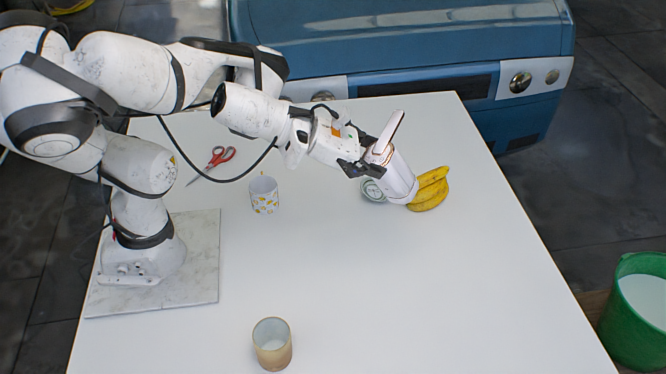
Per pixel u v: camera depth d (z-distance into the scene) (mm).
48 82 664
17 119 645
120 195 1080
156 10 4106
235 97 873
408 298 1185
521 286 1209
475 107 2116
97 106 728
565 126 2975
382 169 979
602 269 2223
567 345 1098
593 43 3699
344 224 1354
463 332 1121
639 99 3177
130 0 4242
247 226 1349
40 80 661
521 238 1318
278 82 974
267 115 892
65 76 673
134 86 717
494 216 1375
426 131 1649
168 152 992
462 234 1328
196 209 1394
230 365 1065
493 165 1527
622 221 2429
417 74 1991
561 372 1054
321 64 1964
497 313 1156
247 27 2037
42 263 2249
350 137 980
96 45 682
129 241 1127
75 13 4057
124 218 1073
